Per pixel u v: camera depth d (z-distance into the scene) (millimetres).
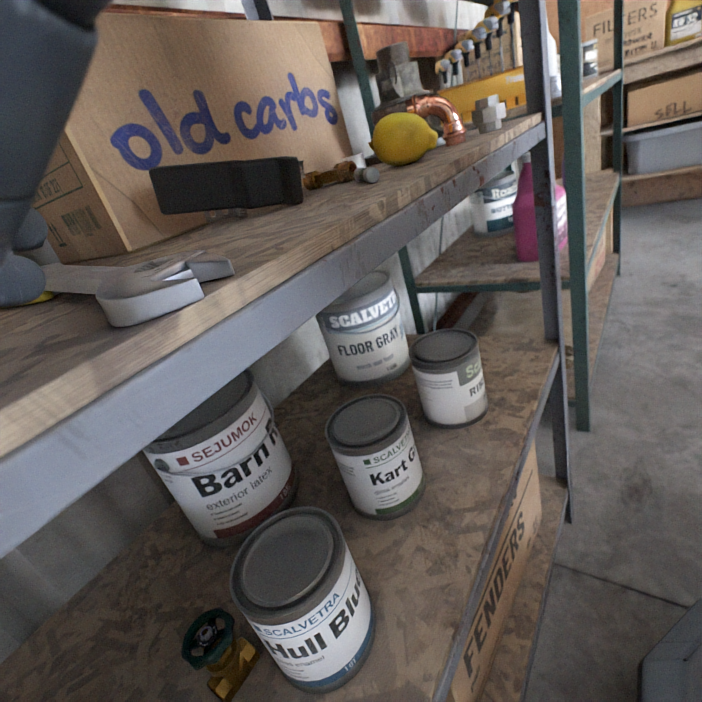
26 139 63
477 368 618
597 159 2451
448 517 509
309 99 571
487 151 419
